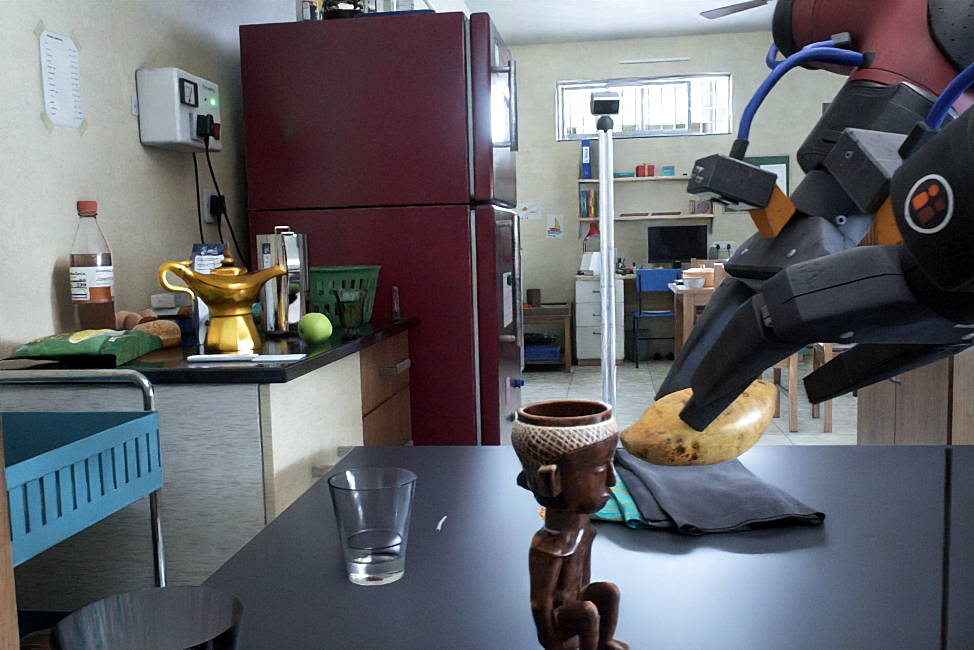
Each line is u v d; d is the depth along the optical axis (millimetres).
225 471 1390
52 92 1665
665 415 573
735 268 624
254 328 1629
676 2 6672
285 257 1816
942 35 538
